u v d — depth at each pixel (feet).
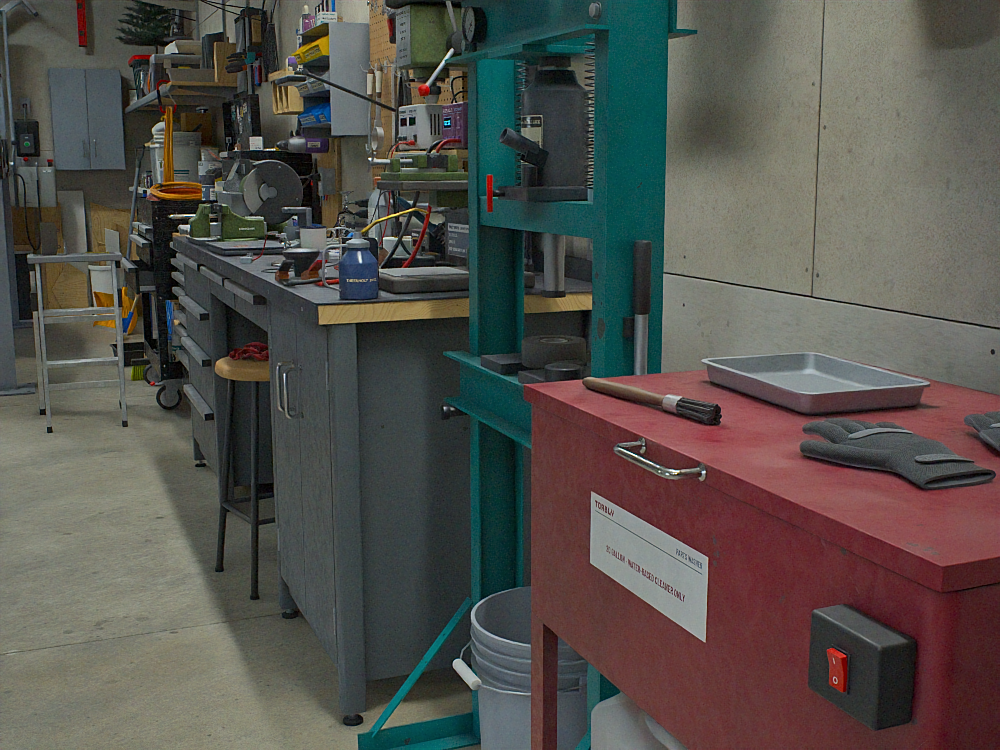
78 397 19.602
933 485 3.403
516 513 7.746
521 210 6.586
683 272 7.575
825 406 4.398
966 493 3.354
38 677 8.821
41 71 28.733
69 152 28.519
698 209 7.351
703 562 3.781
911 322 5.628
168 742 7.827
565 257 9.085
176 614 10.082
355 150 14.806
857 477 3.532
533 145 6.189
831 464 3.687
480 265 7.389
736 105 6.877
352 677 7.985
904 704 2.874
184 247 13.521
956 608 2.800
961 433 4.109
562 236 6.498
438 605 8.296
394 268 8.547
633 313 5.725
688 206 7.460
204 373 13.509
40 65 28.701
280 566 9.874
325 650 8.734
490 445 7.628
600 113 5.559
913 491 3.378
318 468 8.206
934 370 5.505
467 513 8.264
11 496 13.696
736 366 5.157
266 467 13.301
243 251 11.332
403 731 7.738
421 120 10.035
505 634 7.340
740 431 4.149
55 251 17.164
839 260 6.101
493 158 7.303
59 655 9.223
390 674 8.239
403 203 9.910
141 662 9.099
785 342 6.593
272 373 9.574
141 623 9.881
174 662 9.101
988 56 5.055
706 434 4.104
